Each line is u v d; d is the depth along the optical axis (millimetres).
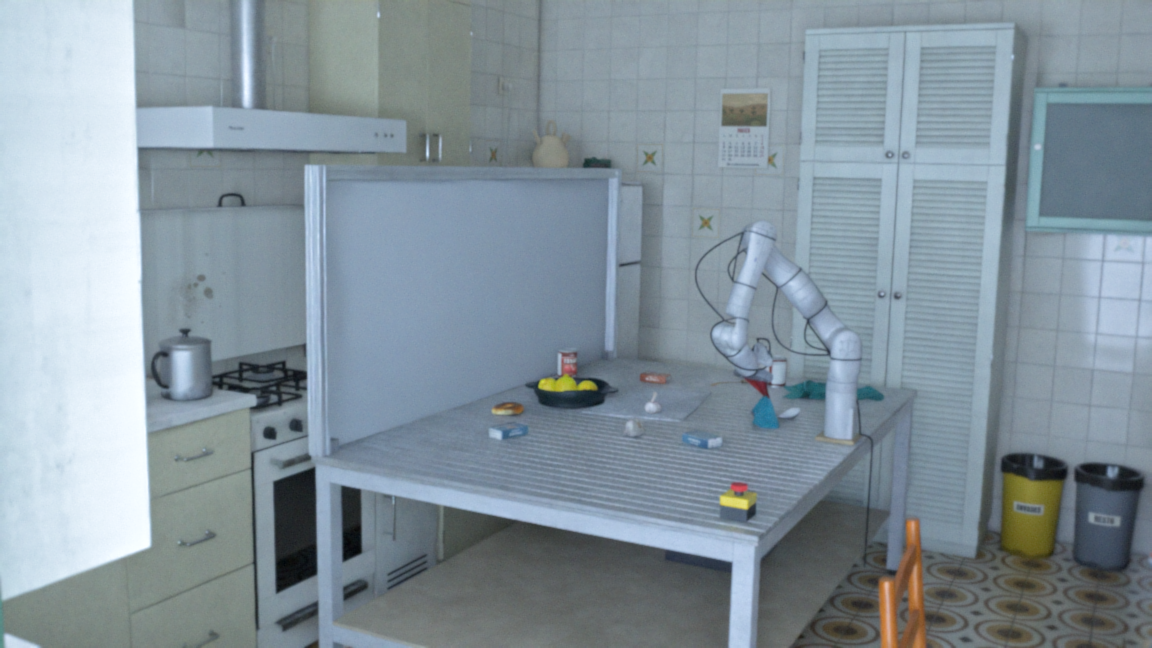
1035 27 4375
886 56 4236
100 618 2635
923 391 4317
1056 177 4120
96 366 665
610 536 2617
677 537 2532
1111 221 4038
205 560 2930
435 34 4138
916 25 4161
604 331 4634
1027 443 4572
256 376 3609
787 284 3246
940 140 4171
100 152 654
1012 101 4108
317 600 3377
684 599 3287
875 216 4322
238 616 3058
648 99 5213
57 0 619
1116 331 4360
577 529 2658
